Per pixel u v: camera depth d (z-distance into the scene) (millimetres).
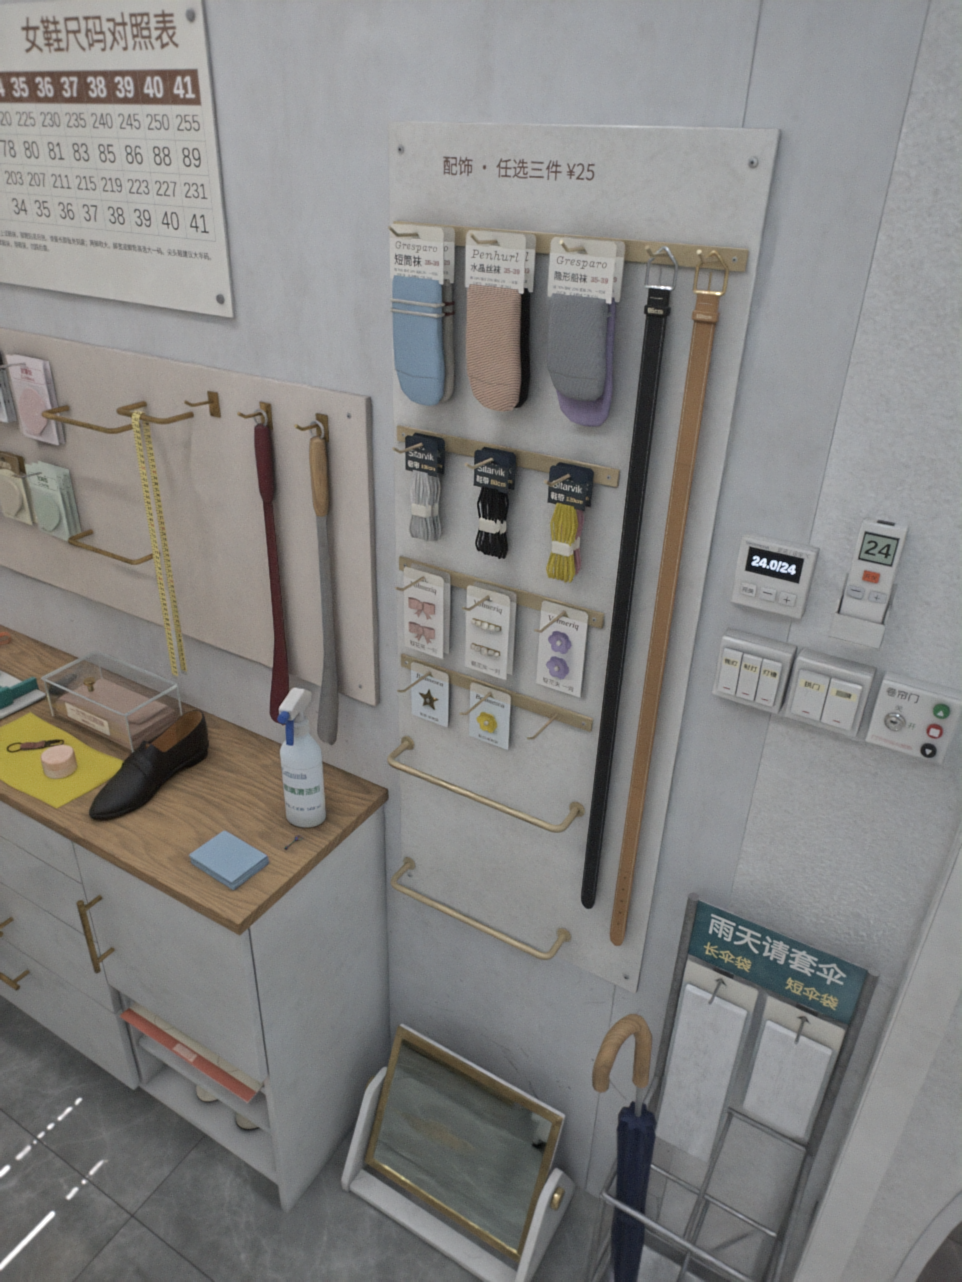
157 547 1527
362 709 1551
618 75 936
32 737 1701
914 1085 1132
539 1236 1596
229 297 1320
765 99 876
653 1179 1660
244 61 1158
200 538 1564
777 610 1060
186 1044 1653
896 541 957
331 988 1641
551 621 1187
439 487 1241
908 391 915
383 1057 1930
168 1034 1670
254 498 1453
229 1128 1783
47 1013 1928
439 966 1738
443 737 1454
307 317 1272
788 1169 1464
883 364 916
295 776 1448
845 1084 1328
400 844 1648
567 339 1014
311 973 1562
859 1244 1449
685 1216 1655
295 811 1485
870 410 940
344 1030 1733
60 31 1283
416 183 1087
